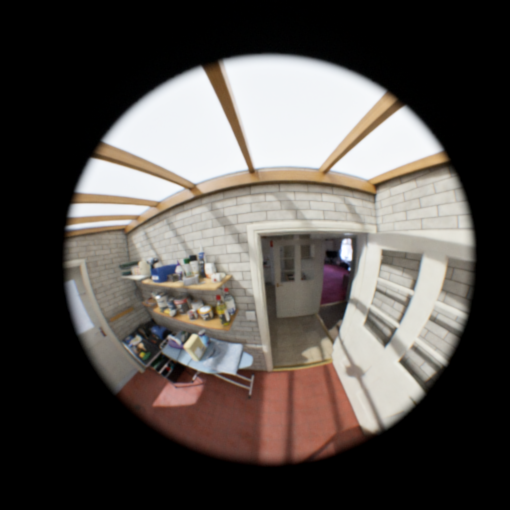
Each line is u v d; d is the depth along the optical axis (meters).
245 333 0.861
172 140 0.171
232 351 0.709
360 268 0.801
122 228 0.617
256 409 0.474
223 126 0.204
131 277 0.540
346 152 0.290
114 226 0.487
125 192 0.257
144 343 0.537
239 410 0.443
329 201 0.622
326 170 0.508
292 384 0.781
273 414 0.416
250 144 0.348
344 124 0.162
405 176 0.232
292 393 0.657
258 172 0.563
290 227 0.656
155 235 0.711
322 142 0.308
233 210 0.661
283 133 0.281
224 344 0.768
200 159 0.371
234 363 0.580
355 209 0.617
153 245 0.732
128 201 0.322
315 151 0.392
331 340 1.387
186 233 0.700
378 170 0.375
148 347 0.520
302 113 0.161
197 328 0.897
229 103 0.094
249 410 0.457
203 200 0.648
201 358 0.587
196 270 0.653
